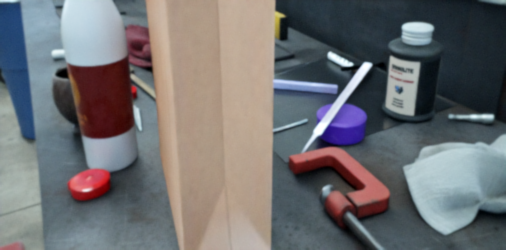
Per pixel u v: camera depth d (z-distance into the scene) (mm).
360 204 517
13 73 2589
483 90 791
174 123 403
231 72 414
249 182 452
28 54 1105
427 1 873
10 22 2472
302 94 862
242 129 432
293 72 971
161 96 521
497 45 756
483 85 790
